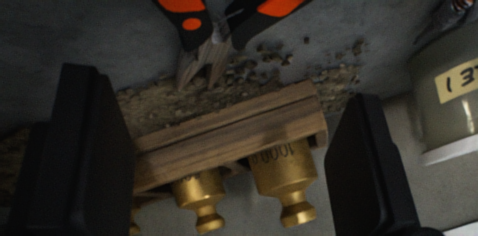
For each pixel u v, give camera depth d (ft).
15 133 0.573
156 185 0.784
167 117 0.701
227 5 0.420
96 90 0.226
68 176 0.192
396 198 0.245
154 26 0.417
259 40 0.524
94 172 0.210
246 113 0.748
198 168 0.767
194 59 0.467
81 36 0.398
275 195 0.858
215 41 0.442
